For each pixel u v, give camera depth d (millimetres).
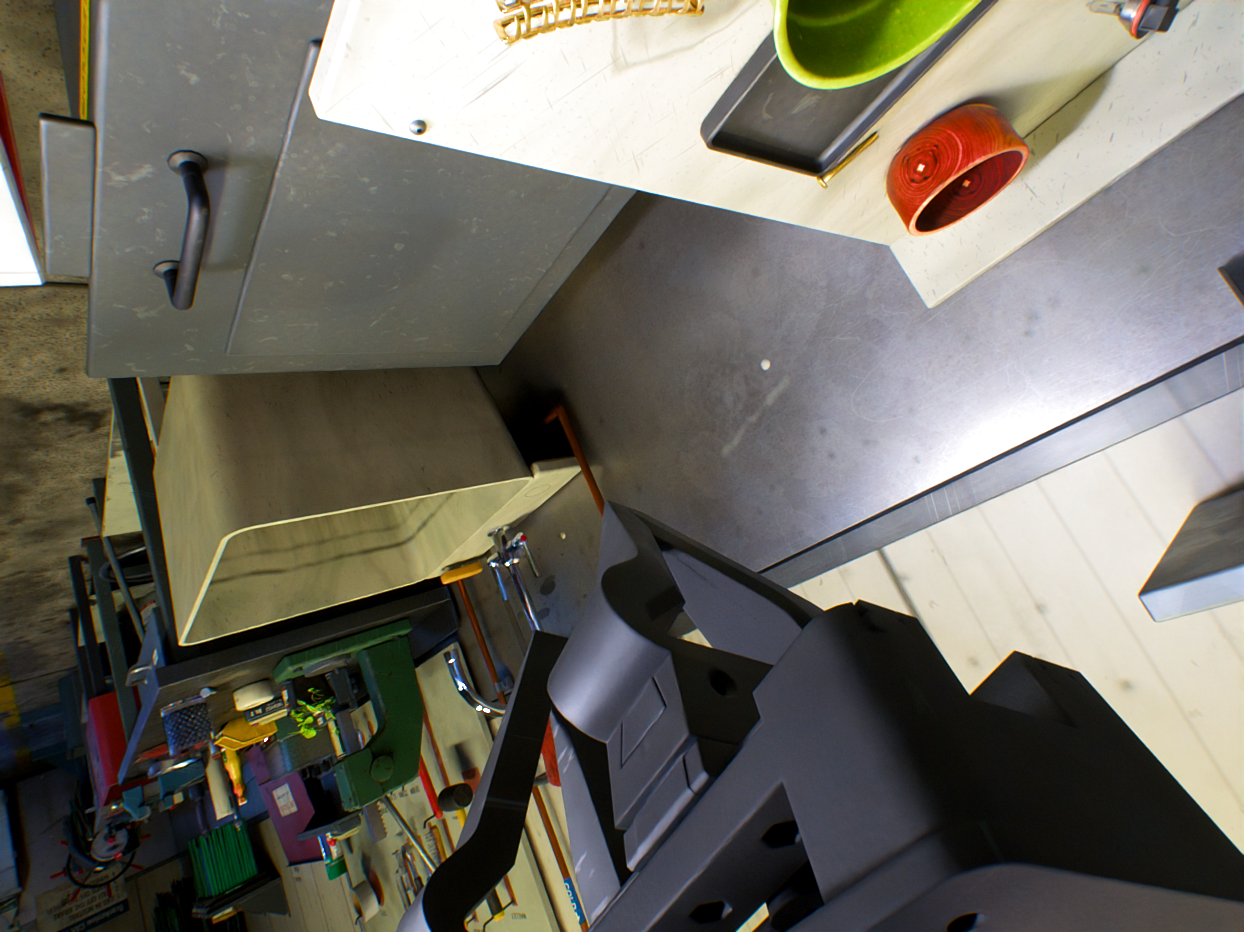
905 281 782
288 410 954
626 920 75
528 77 354
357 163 623
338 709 1492
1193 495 618
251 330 773
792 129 486
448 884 124
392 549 1510
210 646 1352
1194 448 613
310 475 921
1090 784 54
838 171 561
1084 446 673
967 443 755
